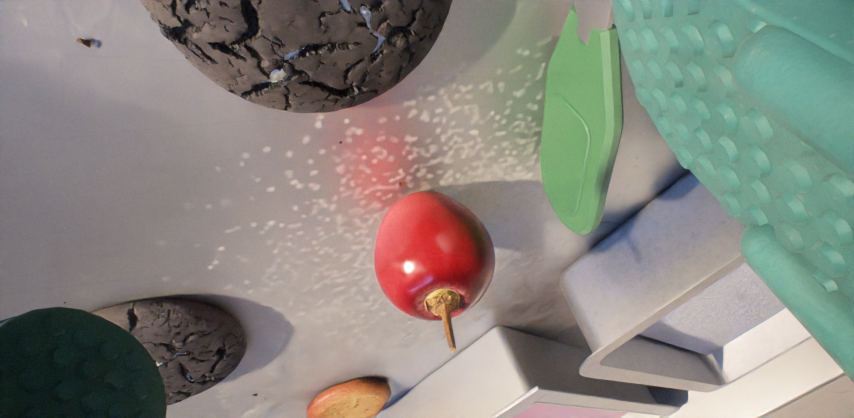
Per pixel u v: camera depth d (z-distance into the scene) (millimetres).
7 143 151
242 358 283
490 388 349
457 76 190
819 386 481
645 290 288
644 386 538
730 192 51
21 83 140
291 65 145
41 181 164
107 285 207
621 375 337
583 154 190
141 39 143
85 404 66
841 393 482
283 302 257
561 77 190
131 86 151
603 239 320
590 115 178
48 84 143
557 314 390
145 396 75
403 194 228
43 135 153
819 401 492
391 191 224
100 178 170
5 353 60
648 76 55
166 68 151
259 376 304
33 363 63
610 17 152
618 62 159
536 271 326
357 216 228
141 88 153
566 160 206
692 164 57
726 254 264
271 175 194
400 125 198
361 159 204
